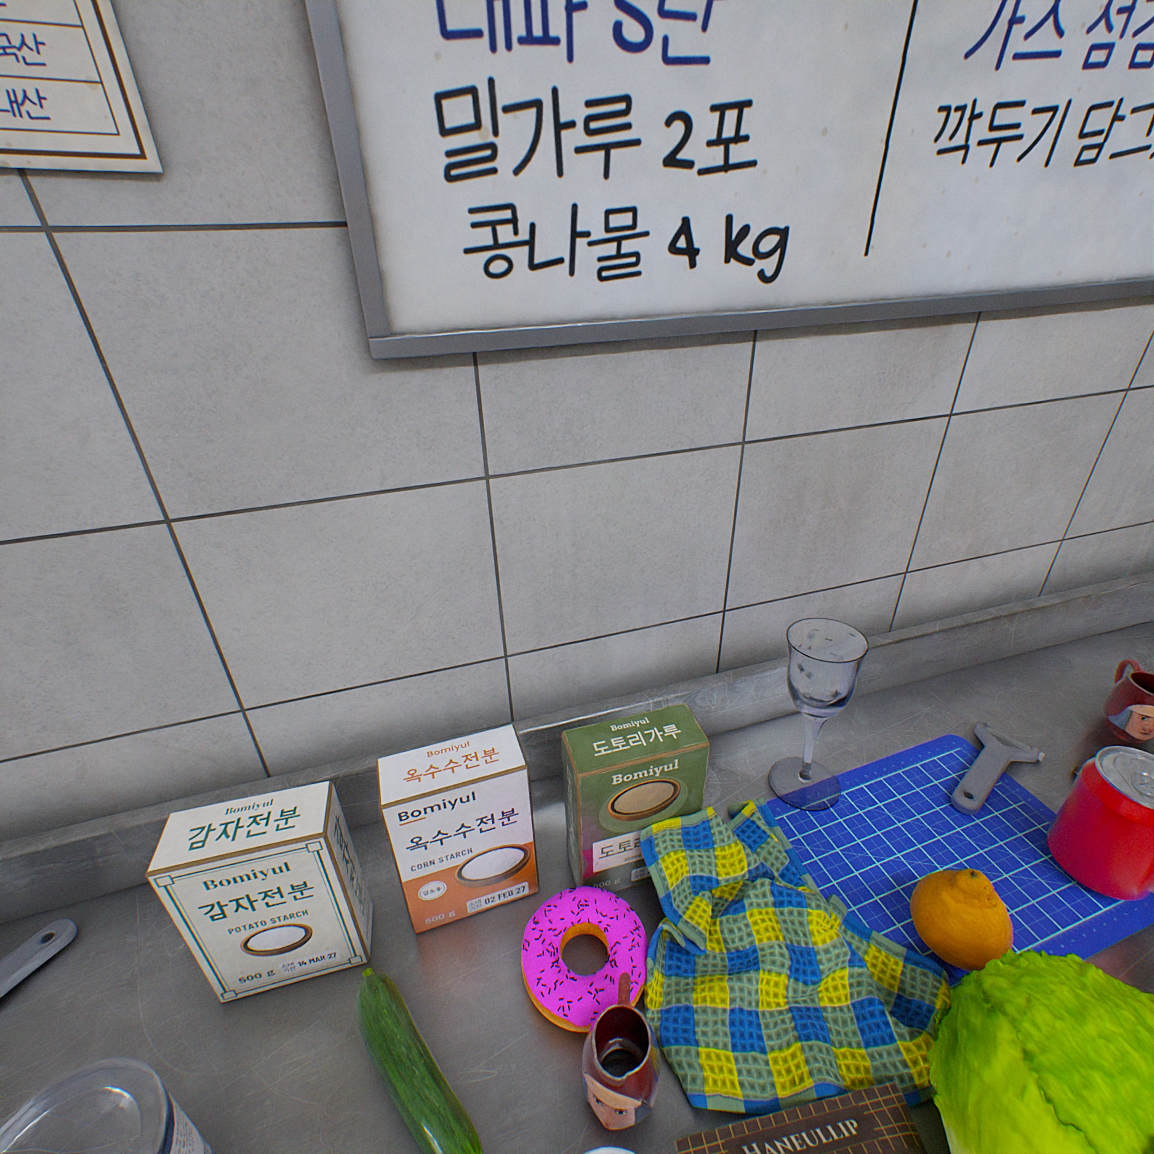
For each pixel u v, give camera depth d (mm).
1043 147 541
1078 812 552
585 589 631
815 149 484
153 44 360
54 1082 368
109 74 357
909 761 695
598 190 452
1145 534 872
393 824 473
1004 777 674
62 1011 505
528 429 533
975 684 803
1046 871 583
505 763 495
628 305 498
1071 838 561
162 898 433
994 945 481
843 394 611
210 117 380
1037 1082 359
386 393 485
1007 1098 360
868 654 753
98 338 415
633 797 515
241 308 430
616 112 433
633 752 502
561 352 510
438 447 517
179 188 391
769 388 584
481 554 577
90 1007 506
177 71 367
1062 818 573
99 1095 366
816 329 569
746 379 572
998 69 498
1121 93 539
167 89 369
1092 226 594
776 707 748
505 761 496
